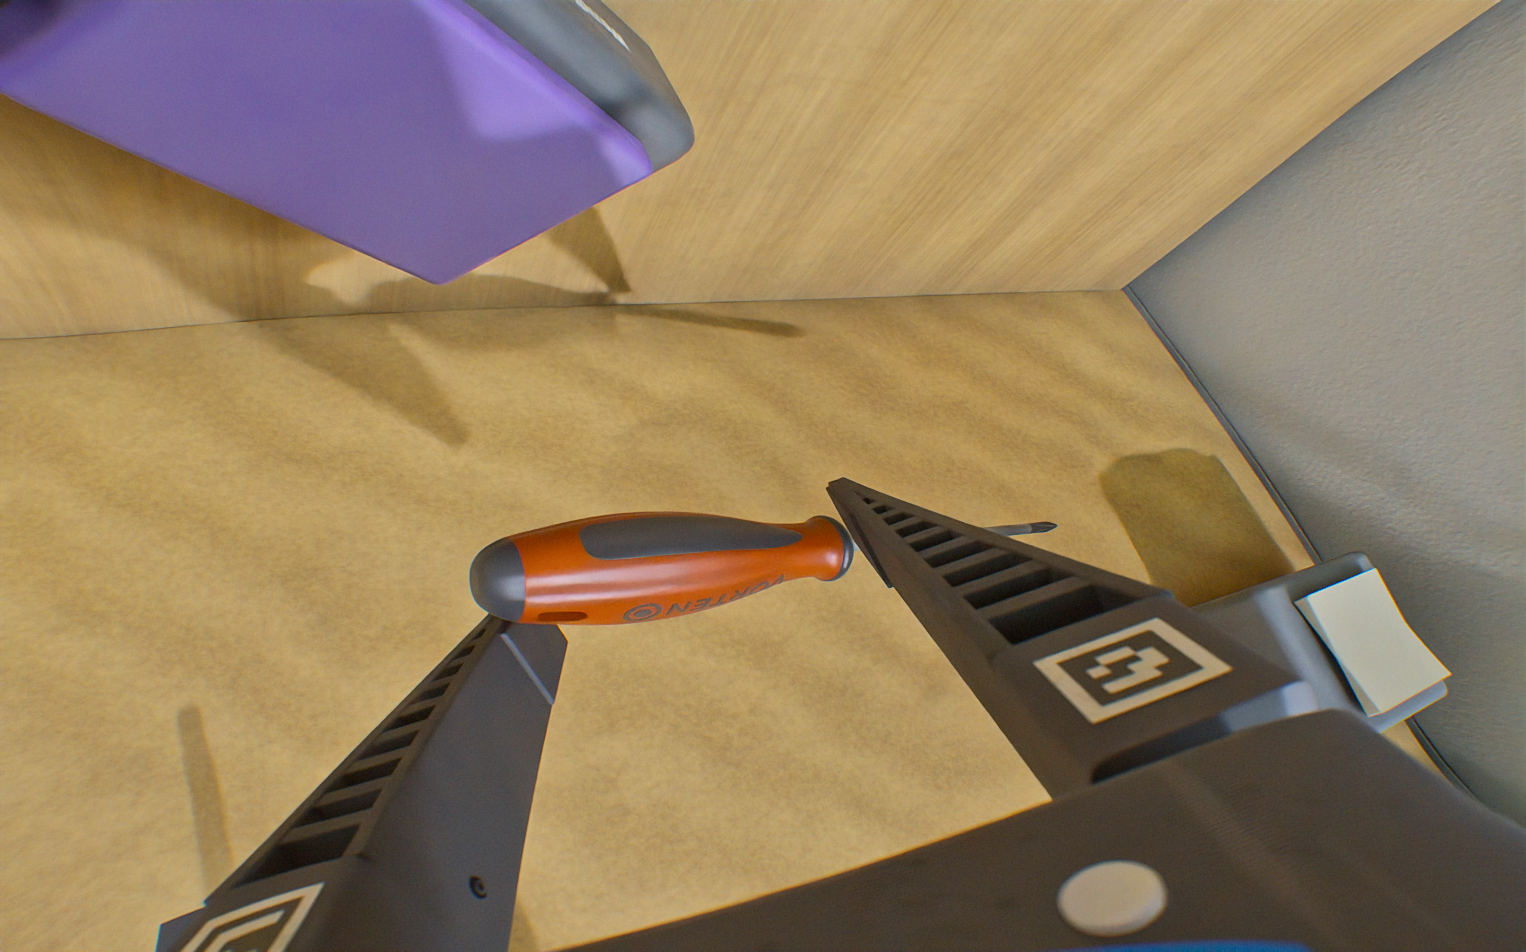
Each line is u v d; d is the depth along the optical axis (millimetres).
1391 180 313
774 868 221
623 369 295
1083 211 340
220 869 177
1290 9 244
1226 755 54
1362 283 334
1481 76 288
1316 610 281
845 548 188
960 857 53
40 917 168
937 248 336
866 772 245
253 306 251
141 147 123
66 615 194
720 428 295
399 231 164
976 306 380
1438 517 322
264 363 250
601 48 151
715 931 53
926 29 219
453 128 142
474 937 94
